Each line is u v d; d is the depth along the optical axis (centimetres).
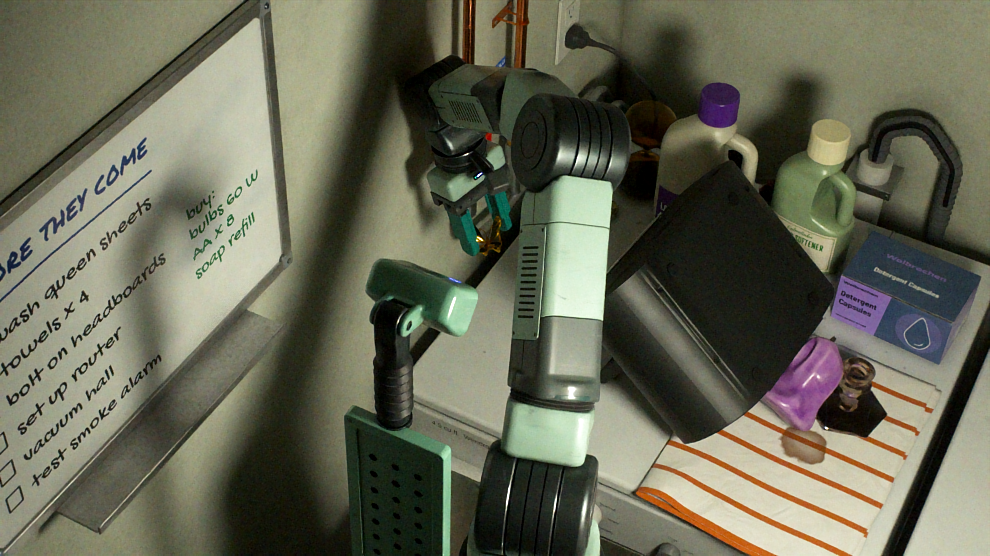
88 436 147.5
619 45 255.9
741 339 194.0
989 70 225.5
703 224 197.2
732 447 202.7
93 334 142.0
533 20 216.6
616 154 152.3
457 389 209.2
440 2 186.6
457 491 173.7
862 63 235.6
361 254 191.8
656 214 231.4
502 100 161.7
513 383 152.5
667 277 190.6
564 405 150.3
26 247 128.3
